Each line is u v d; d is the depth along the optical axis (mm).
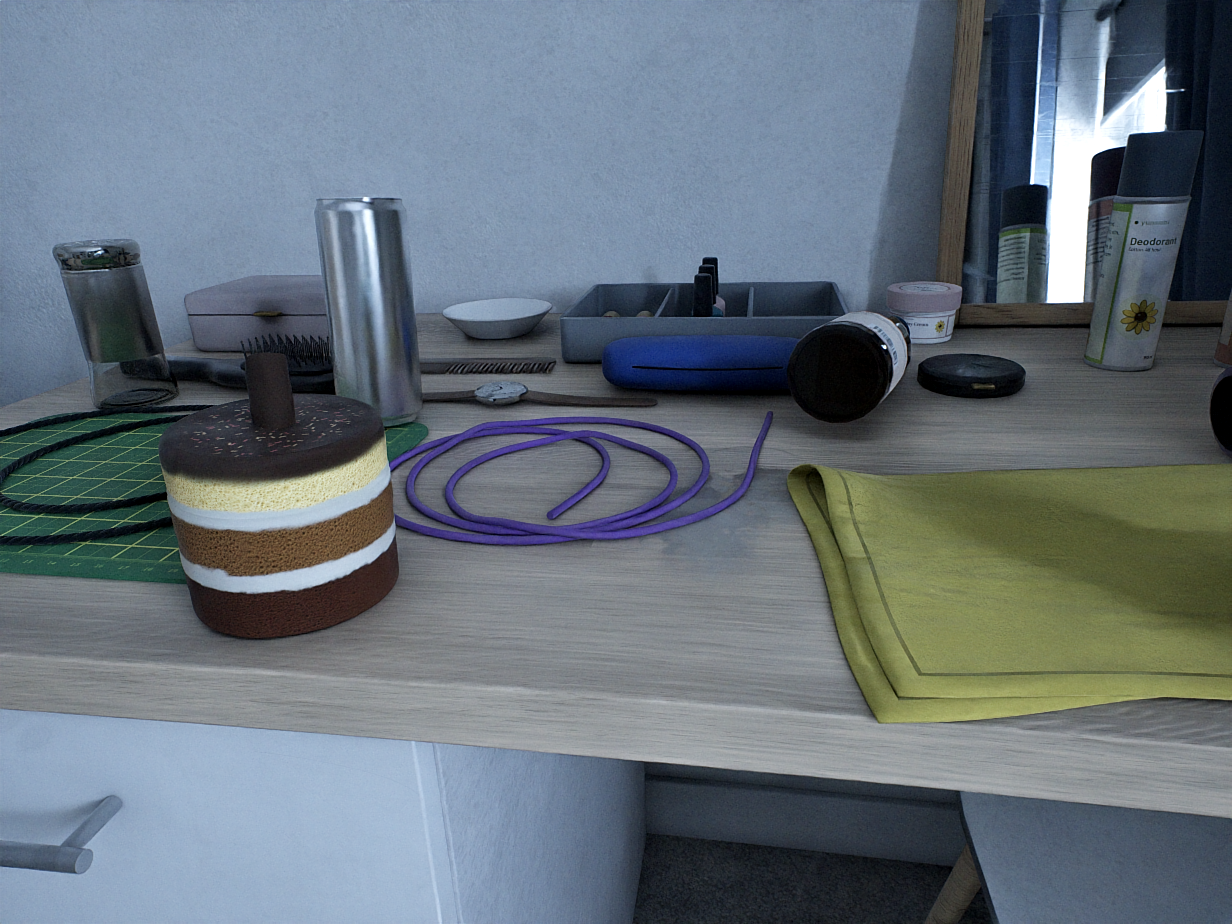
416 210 918
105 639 333
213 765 374
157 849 402
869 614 322
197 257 983
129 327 611
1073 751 264
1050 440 498
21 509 449
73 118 944
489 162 885
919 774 277
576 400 599
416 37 851
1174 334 720
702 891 1094
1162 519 391
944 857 1112
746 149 839
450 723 303
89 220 988
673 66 821
